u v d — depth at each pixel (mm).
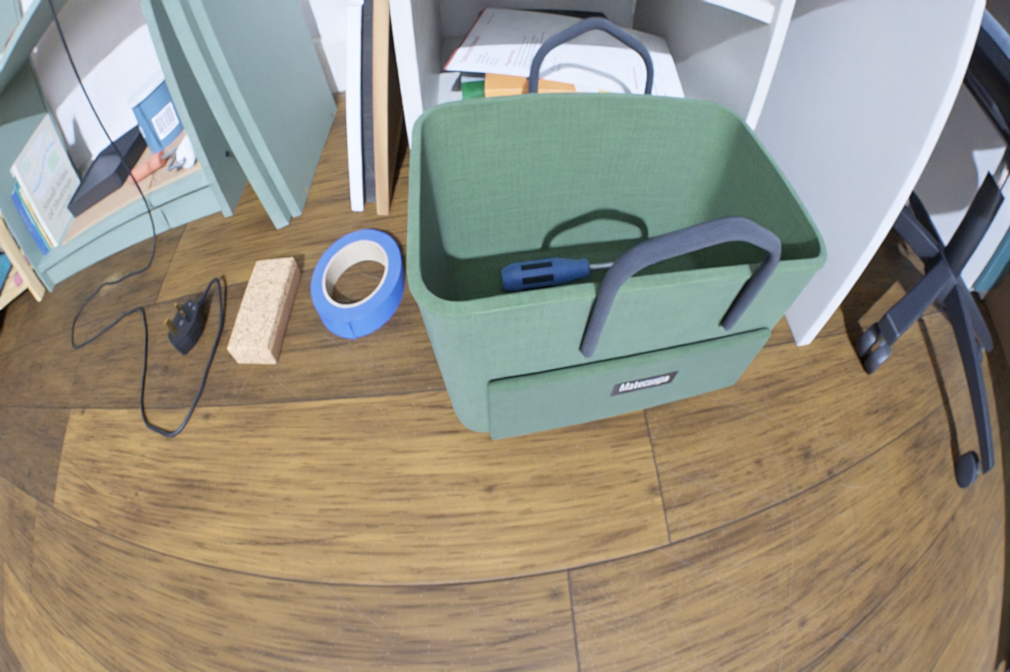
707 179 391
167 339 397
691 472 334
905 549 259
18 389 323
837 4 227
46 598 175
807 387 372
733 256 373
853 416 351
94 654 179
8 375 333
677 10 454
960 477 268
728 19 347
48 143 335
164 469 314
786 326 413
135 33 410
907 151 192
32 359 364
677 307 242
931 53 128
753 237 169
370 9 318
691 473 333
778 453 337
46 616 160
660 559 298
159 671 207
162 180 442
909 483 297
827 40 261
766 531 301
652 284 217
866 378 375
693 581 287
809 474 323
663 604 280
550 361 267
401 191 511
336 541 303
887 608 232
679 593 283
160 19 262
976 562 201
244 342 363
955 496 268
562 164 368
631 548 304
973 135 307
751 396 369
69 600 196
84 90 245
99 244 464
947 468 292
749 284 228
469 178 362
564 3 594
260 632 255
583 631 273
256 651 245
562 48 441
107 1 314
